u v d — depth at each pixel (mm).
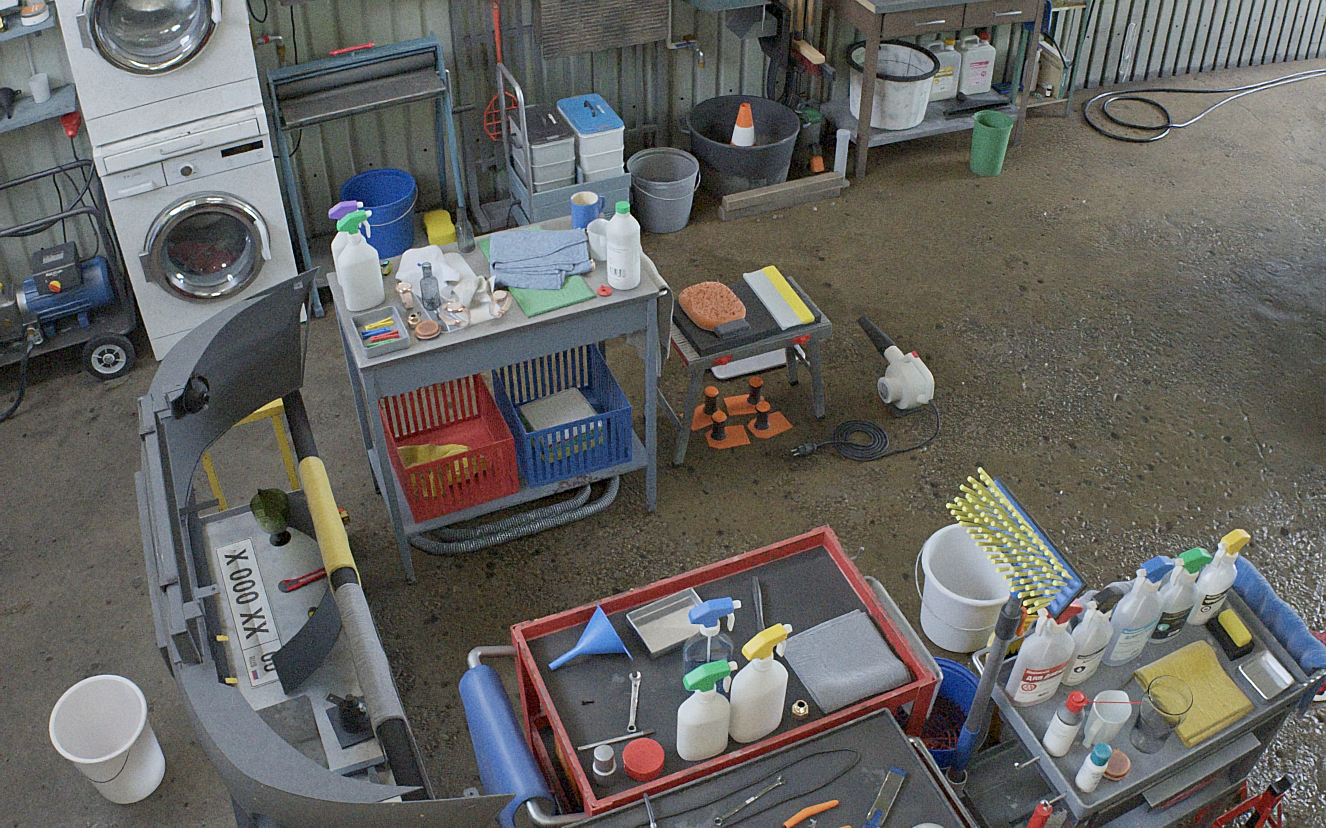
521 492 3515
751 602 2434
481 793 3013
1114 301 4586
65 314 4157
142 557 3589
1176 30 5967
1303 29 6368
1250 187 5309
